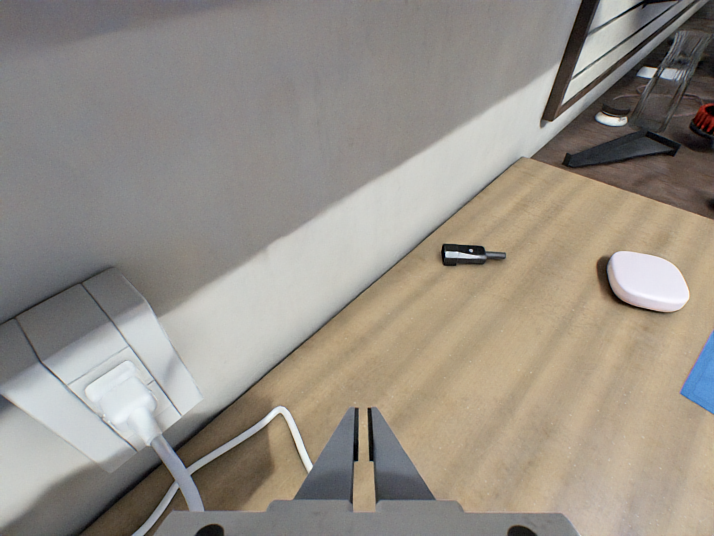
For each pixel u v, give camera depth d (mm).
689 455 360
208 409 391
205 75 230
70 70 181
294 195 337
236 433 380
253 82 256
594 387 410
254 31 240
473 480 347
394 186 461
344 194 392
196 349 336
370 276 528
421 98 416
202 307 318
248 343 389
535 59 606
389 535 80
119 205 228
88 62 185
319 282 436
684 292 467
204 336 336
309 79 290
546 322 473
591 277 527
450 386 413
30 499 279
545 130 841
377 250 507
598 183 696
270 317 396
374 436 154
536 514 86
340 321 478
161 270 271
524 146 780
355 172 389
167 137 230
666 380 415
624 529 319
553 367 428
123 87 201
